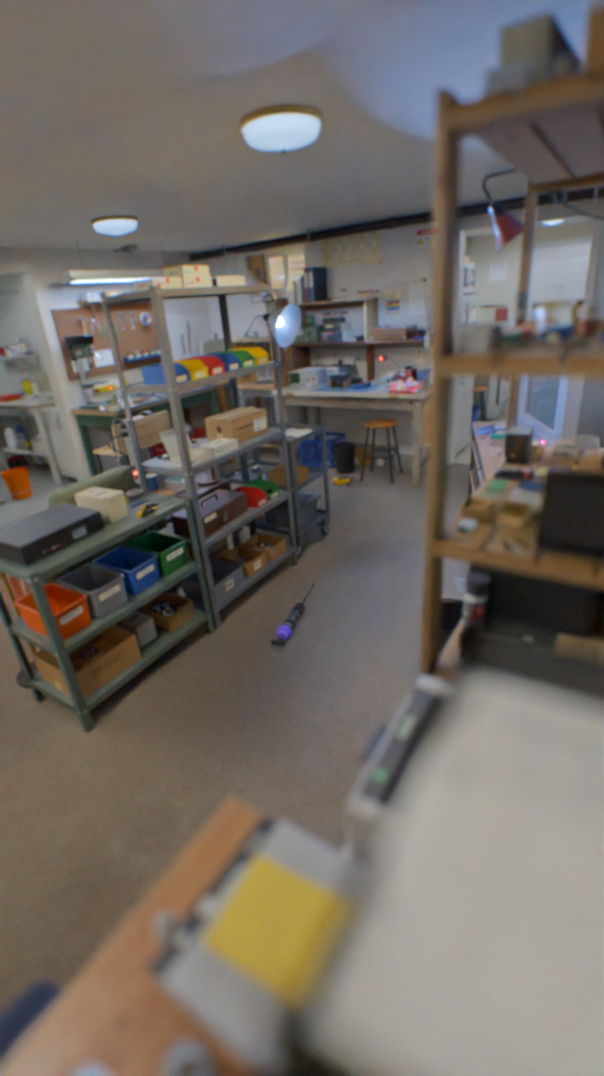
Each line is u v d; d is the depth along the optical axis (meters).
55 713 2.158
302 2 0.663
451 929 0.256
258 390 5.093
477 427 2.870
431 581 1.196
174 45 0.745
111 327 2.151
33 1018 0.833
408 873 0.284
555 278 5.724
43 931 1.361
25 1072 0.560
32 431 5.999
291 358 4.846
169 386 2.106
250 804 1.687
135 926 0.704
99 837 1.614
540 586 1.338
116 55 0.756
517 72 0.775
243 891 0.677
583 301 1.332
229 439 2.563
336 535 3.569
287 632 2.485
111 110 0.962
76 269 4.200
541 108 0.735
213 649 2.487
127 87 0.871
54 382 4.278
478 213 3.658
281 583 3.021
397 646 2.390
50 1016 0.610
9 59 0.728
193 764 1.858
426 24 1.158
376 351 4.721
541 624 1.381
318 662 2.332
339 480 4.614
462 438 5.026
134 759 1.899
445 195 0.856
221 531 2.562
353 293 4.609
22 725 2.106
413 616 2.601
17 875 1.513
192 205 2.983
